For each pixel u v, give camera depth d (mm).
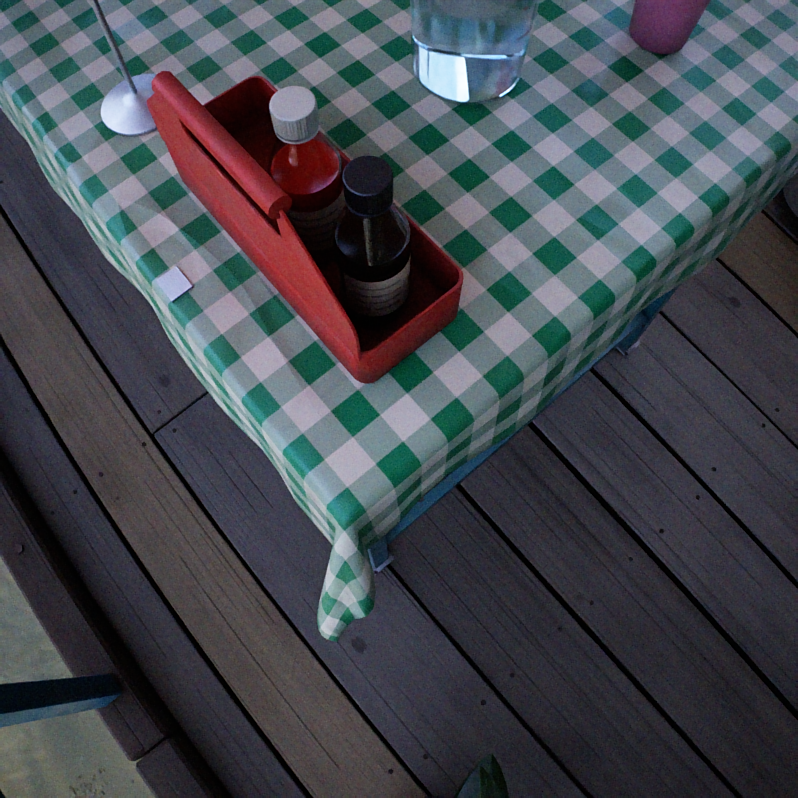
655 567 1157
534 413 577
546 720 1070
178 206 527
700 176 542
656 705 1091
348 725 1064
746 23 611
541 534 1176
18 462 1208
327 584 503
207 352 485
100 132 554
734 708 1073
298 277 411
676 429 1243
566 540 1173
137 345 1293
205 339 486
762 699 1077
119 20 603
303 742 1054
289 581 1142
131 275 616
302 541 1166
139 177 537
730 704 1075
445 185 535
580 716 1072
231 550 1161
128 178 537
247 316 493
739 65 590
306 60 582
